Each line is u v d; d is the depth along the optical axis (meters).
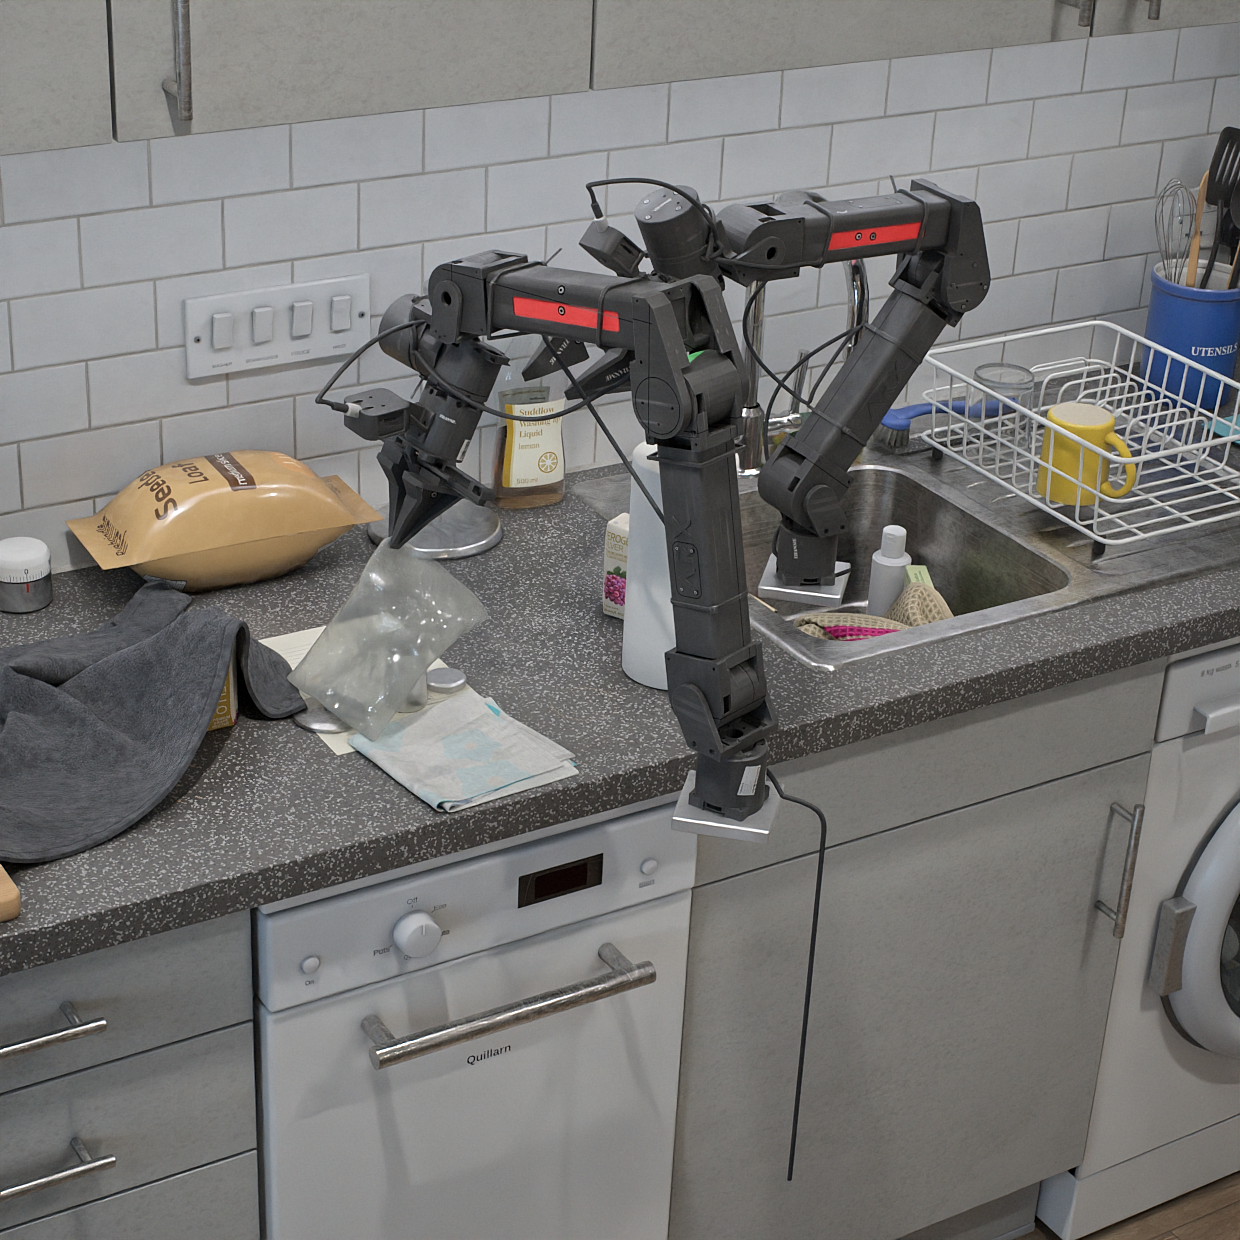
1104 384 3.130
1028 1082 2.779
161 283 2.428
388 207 2.528
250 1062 2.155
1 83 1.927
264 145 2.425
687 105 2.672
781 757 2.291
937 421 2.980
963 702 2.393
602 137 2.631
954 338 3.025
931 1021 2.639
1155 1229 3.033
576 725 2.264
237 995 2.116
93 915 1.952
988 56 2.868
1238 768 2.756
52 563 2.493
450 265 2.109
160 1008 2.077
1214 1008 2.845
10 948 1.923
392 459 2.196
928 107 2.852
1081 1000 2.767
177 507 2.408
